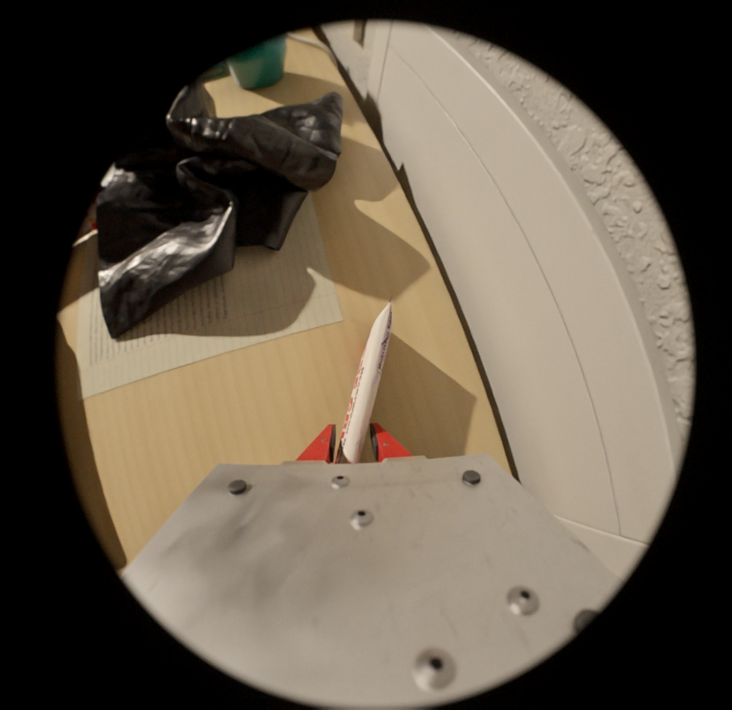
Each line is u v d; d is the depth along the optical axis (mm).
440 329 203
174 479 147
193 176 151
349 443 134
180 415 156
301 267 193
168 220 174
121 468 139
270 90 237
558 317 132
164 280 147
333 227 206
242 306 179
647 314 92
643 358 88
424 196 223
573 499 145
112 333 152
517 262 149
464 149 154
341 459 133
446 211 201
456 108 143
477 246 180
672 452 80
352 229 209
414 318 201
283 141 146
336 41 295
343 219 209
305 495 69
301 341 182
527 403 175
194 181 142
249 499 65
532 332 154
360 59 257
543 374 154
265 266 189
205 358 167
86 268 159
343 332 189
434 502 67
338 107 191
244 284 183
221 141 131
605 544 120
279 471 81
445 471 82
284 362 177
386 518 61
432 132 177
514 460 205
